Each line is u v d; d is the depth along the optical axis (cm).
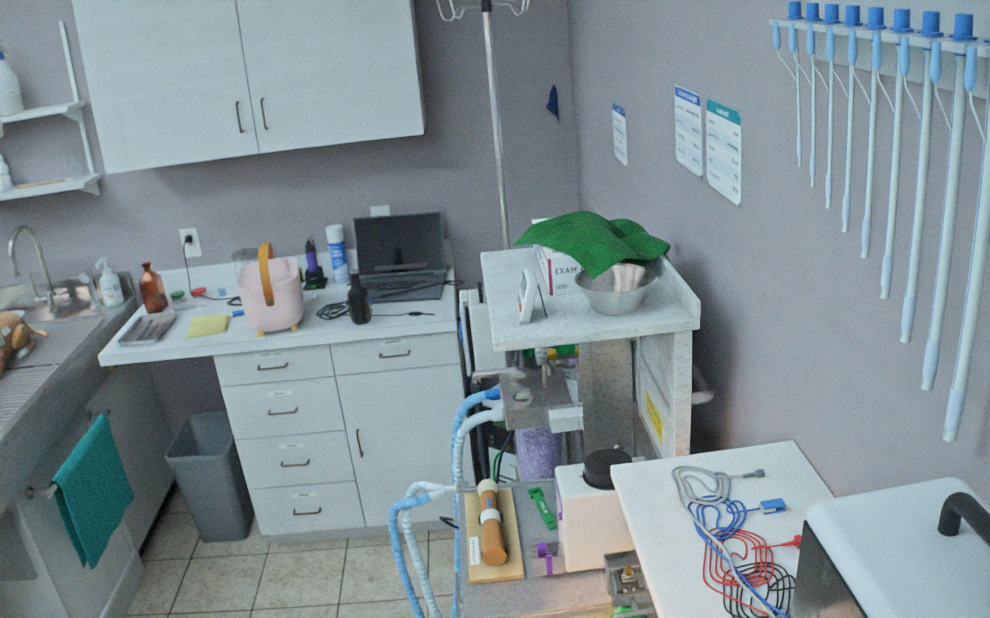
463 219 300.3
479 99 284.2
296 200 292.2
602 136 237.2
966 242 64.4
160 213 289.2
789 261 105.9
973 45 59.5
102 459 237.6
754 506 96.7
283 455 271.2
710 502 97.4
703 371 154.8
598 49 226.5
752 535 91.6
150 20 235.0
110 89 241.6
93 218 287.3
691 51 138.5
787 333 109.2
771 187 109.4
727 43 119.3
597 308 128.8
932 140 67.8
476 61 279.0
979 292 57.8
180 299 290.1
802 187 98.7
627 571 135.4
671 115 157.5
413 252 290.8
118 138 247.7
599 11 217.8
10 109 257.9
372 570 276.7
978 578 48.4
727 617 79.6
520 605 147.7
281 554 287.5
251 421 265.4
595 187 260.6
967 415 66.4
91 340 258.1
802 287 102.3
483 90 283.1
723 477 102.1
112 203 286.0
